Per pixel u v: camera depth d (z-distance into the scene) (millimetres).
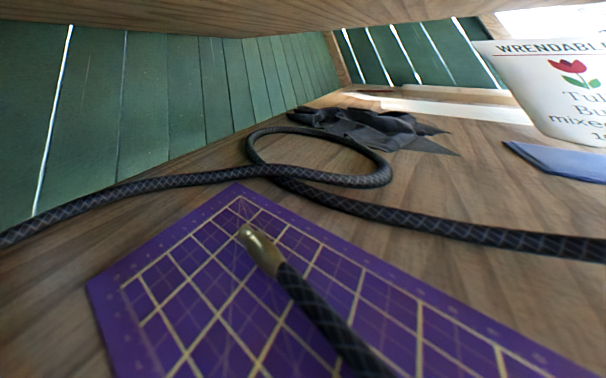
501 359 96
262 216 185
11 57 255
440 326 108
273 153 309
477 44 436
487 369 93
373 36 1054
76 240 166
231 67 532
